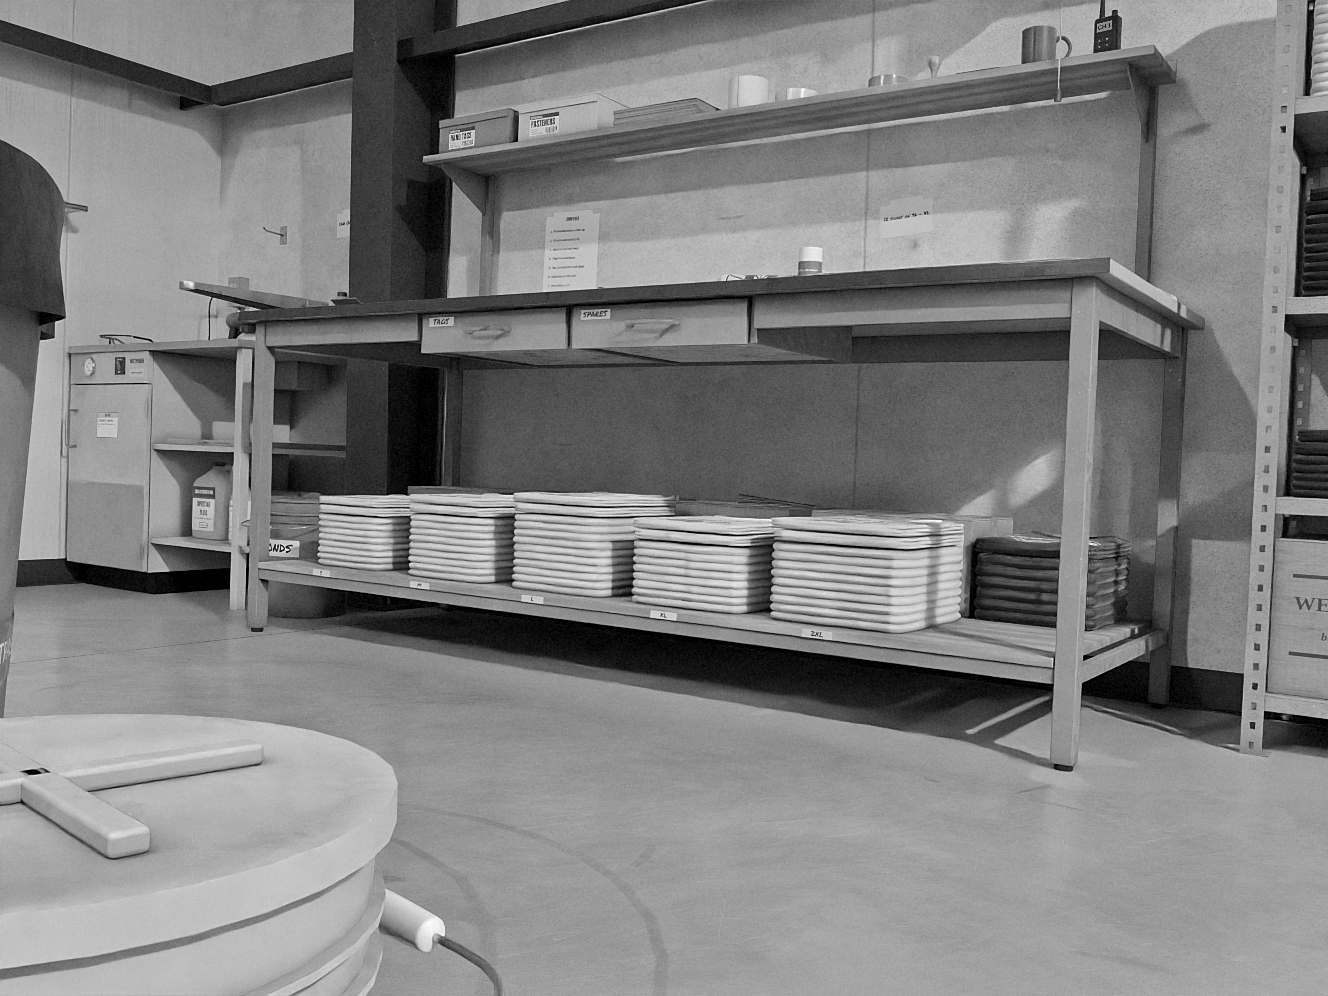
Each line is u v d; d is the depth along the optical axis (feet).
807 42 11.074
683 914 4.566
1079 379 6.944
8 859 1.407
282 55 15.245
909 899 4.817
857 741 7.611
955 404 10.295
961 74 9.268
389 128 12.842
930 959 4.225
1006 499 10.049
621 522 9.396
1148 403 9.412
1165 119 9.331
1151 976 4.141
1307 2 8.642
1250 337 9.000
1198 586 9.211
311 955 1.513
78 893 1.280
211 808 1.641
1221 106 9.104
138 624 11.348
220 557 14.257
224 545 12.807
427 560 10.217
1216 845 5.679
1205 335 9.177
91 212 14.512
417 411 13.737
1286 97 7.495
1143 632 9.172
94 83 14.457
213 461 14.115
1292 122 7.477
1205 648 9.183
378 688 8.727
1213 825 6.012
